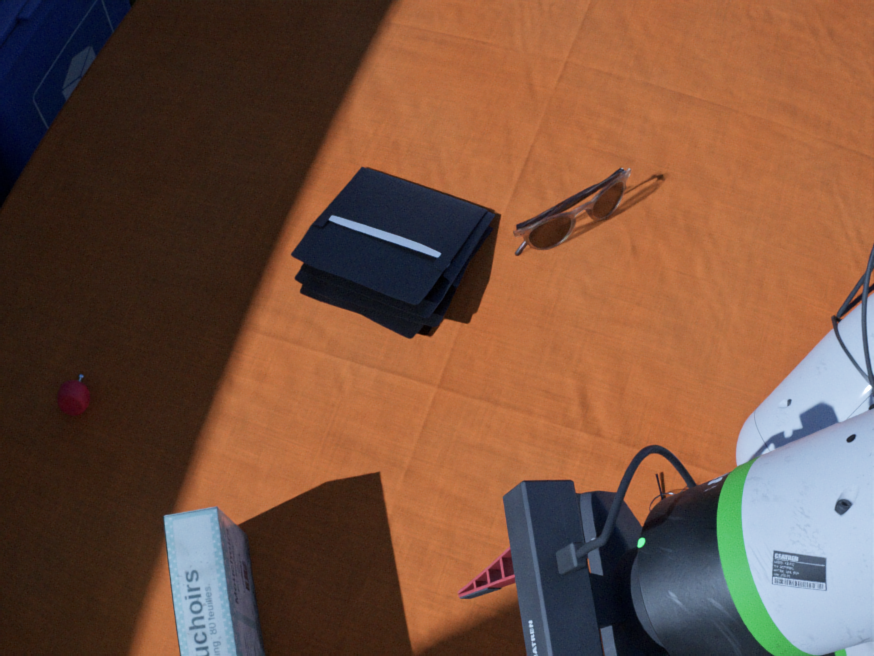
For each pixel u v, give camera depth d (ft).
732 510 1.414
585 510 1.783
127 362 3.317
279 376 3.303
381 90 3.733
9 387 3.279
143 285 3.424
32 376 3.295
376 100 3.715
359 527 3.129
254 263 3.454
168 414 3.251
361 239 3.362
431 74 3.764
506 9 3.901
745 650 1.435
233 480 3.175
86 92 3.765
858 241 3.529
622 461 3.217
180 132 3.669
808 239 3.524
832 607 1.296
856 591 1.262
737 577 1.379
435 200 3.505
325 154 3.622
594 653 1.508
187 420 3.245
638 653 1.646
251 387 3.289
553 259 3.469
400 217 3.421
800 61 3.844
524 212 3.535
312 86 3.743
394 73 3.766
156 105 3.724
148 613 3.012
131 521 3.118
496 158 3.618
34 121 4.362
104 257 3.467
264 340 3.349
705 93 3.755
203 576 2.686
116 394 3.274
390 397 3.282
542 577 1.521
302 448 3.217
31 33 3.918
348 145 3.636
